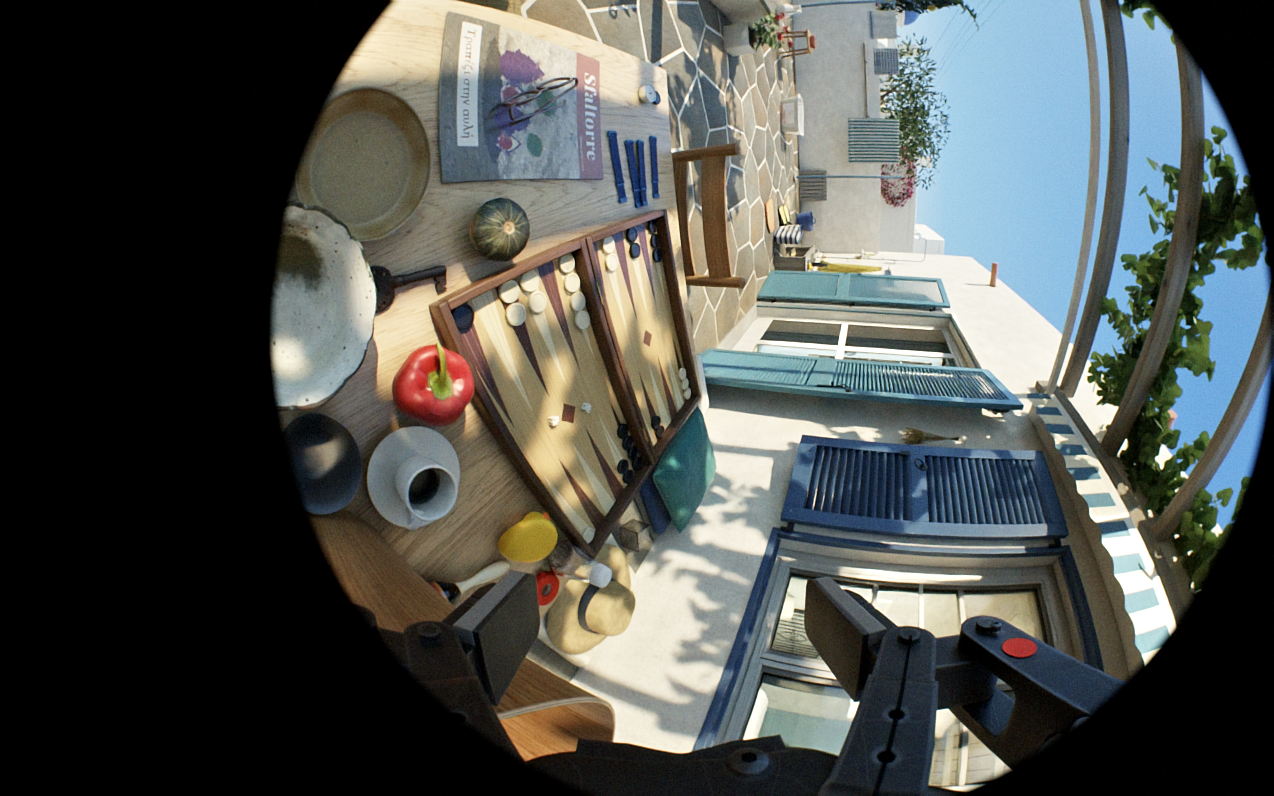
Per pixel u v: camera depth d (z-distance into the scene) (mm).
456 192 278
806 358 2472
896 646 53
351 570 88
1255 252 495
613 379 568
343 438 151
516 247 323
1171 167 918
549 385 438
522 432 388
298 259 116
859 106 5121
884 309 3560
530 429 402
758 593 1037
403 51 162
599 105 465
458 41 215
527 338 398
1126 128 1163
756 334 3518
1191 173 739
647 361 684
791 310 3846
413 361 216
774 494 1478
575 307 475
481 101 274
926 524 1178
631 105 547
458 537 277
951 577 1121
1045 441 1522
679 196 825
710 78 2296
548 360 435
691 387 864
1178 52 553
